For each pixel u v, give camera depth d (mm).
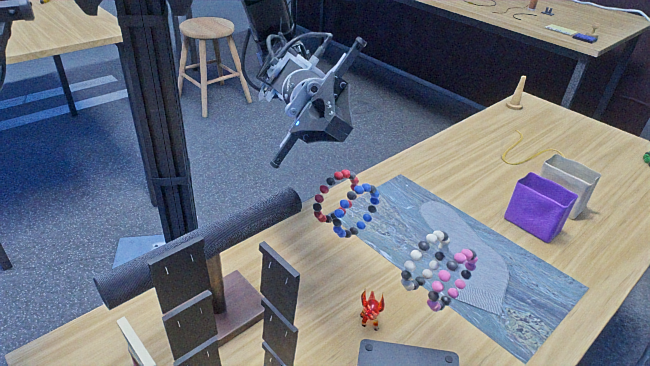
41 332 1449
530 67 2535
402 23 3068
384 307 671
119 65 3094
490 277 726
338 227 616
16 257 1691
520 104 1218
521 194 801
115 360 582
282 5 700
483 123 1141
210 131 2476
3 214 1870
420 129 2619
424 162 985
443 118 2740
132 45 680
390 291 696
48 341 598
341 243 773
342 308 666
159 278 395
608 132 1139
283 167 2244
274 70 607
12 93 2697
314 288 693
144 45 675
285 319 431
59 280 1617
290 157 2317
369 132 2560
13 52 1331
